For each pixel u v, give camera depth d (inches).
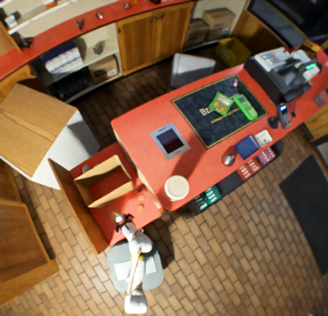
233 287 67.04
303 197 72.74
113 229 47.37
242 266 68.45
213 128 39.25
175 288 67.38
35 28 44.30
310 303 64.25
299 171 74.85
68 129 48.34
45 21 44.01
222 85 41.38
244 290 66.68
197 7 65.54
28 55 44.97
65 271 68.34
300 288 65.86
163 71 83.52
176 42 71.60
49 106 46.36
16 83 48.27
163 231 71.11
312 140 75.91
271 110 40.49
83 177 39.55
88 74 75.94
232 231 70.91
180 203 36.62
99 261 69.18
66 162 57.09
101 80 75.64
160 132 39.05
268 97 41.18
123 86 81.87
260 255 69.06
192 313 65.47
